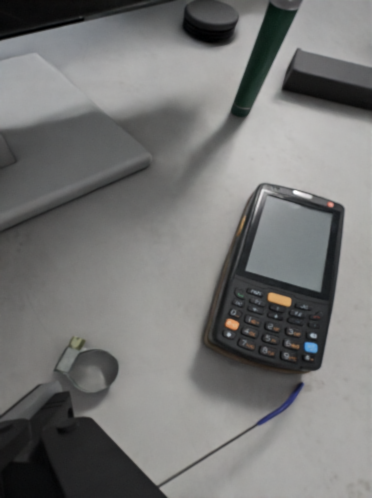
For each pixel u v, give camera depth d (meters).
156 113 0.309
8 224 0.225
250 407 0.194
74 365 0.194
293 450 0.186
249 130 0.313
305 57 0.340
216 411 0.191
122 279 0.224
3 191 0.226
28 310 0.206
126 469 0.056
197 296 0.224
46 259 0.224
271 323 0.193
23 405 0.101
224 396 0.195
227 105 0.328
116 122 0.297
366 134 0.331
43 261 0.223
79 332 0.203
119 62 0.341
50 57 0.331
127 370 0.196
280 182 0.285
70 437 0.072
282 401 0.198
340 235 0.231
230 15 0.369
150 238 0.242
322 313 0.200
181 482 0.172
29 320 0.203
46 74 0.291
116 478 0.054
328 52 0.399
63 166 0.243
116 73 0.331
